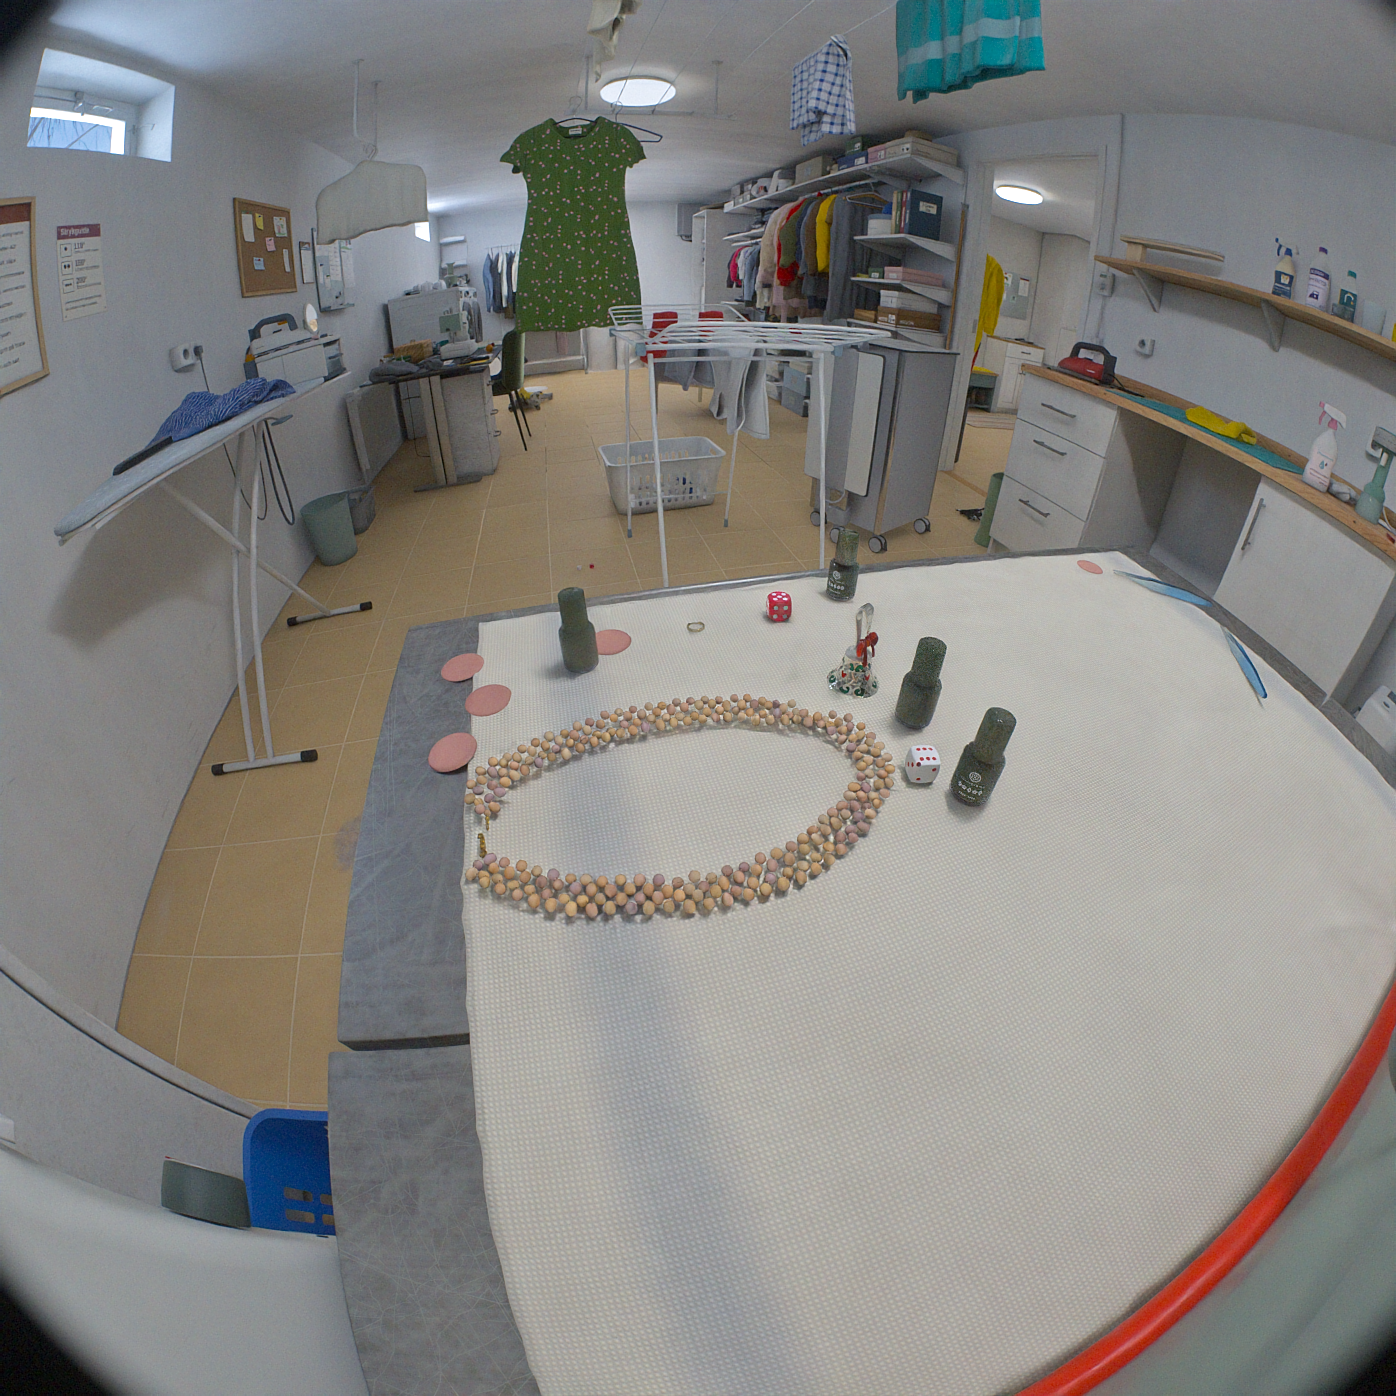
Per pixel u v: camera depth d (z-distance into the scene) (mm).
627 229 1900
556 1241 114
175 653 1203
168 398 1098
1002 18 509
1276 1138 102
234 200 1155
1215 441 1184
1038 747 298
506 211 5146
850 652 328
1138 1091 143
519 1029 175
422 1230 108
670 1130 150
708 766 287
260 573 1785
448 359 2936
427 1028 171
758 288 4155
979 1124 146
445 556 2294
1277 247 982
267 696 1522
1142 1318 54
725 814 261
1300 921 184
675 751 295
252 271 1448
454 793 266
